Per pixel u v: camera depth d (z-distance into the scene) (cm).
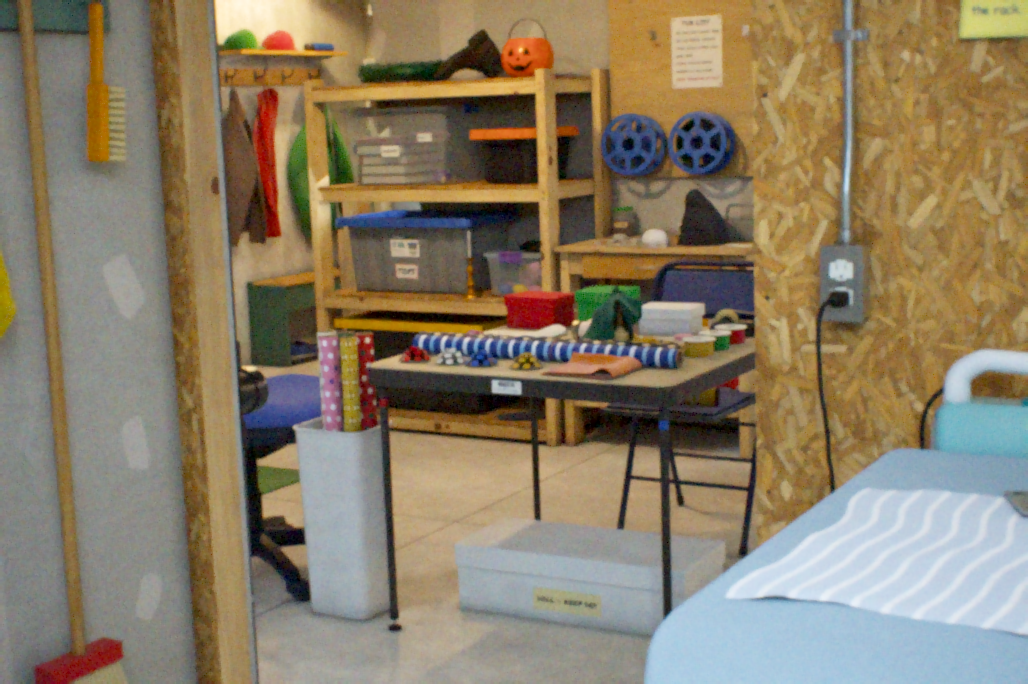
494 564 402.5
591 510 504.9
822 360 222.9
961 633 131.0
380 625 399.4
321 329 651.0
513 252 605.8
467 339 390.9
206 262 287.9
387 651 379.9
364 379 400.7
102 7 259.4
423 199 614.7
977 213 208.3
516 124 651.2
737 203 591.8
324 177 645.2
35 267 258.0
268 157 814.1
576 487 536.1
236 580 299.9
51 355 253.9
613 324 386.0
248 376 312.1
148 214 280.9
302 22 851.1
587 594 390.9
